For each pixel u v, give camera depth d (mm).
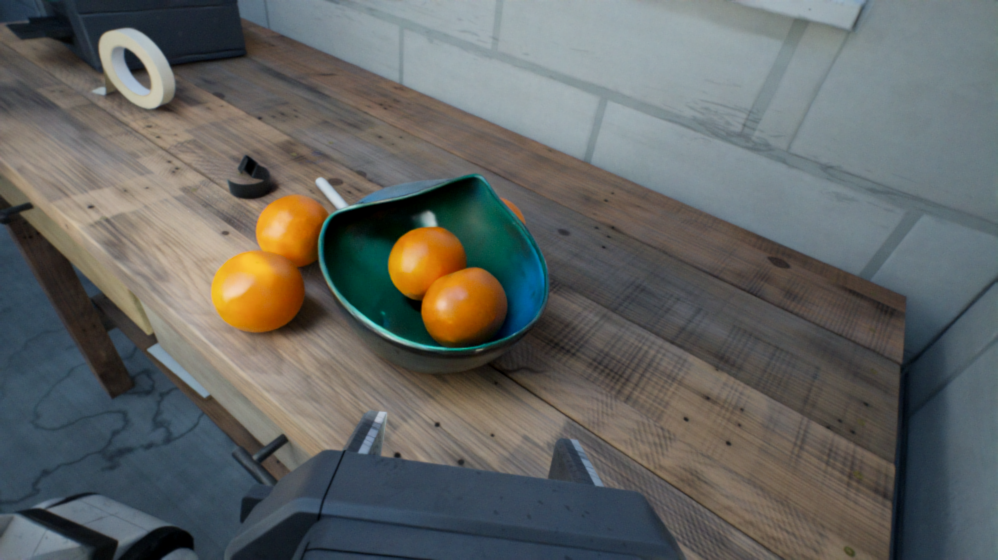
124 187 554
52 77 745
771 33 561
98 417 1291
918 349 619
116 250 474
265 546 114
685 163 685
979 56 473
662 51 637
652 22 628
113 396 1333
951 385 514
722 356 471
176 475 1203
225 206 551
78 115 666
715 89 621
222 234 513
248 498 130
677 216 668
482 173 689
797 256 629
